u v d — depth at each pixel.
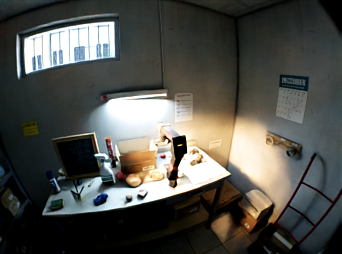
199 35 1.191
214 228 1.325
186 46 1.193
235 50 1.369
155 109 1.302
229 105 1.577
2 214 0.723
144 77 1.176
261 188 1.304
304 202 0.748
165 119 1.366
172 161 0.843
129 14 0.946
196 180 1.000
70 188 0.911
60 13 0.747
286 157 0.997
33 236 0.944
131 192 0.914
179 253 1.081
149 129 1.347
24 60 0.810
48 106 0.975
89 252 1.034
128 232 1.148
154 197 0.865
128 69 1.112
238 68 1.451
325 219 0.490
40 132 1.008
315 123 0.691
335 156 0.513
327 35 0.401
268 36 0.935
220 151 1.770
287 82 0.895
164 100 1.302
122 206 0.788
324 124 0.610
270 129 1.172
